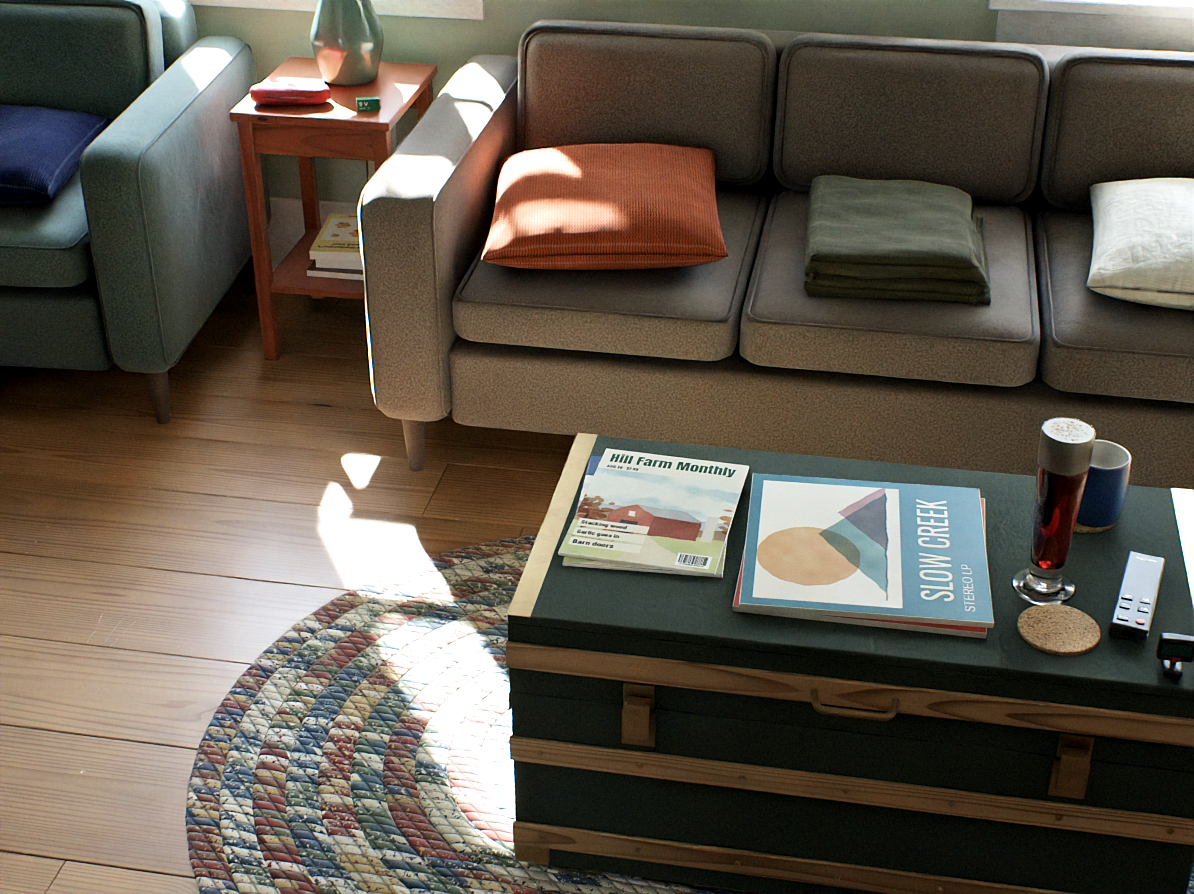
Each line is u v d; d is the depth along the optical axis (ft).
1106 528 7.548
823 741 7.058
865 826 7.250
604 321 9.672
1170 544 7.455
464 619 9.382
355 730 8.586
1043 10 11.088
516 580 9.704
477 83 11.150
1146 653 6.792
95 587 9.682
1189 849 6.990
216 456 10.916
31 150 10.705
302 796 8.169
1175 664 6.671
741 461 8.065
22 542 10.077
